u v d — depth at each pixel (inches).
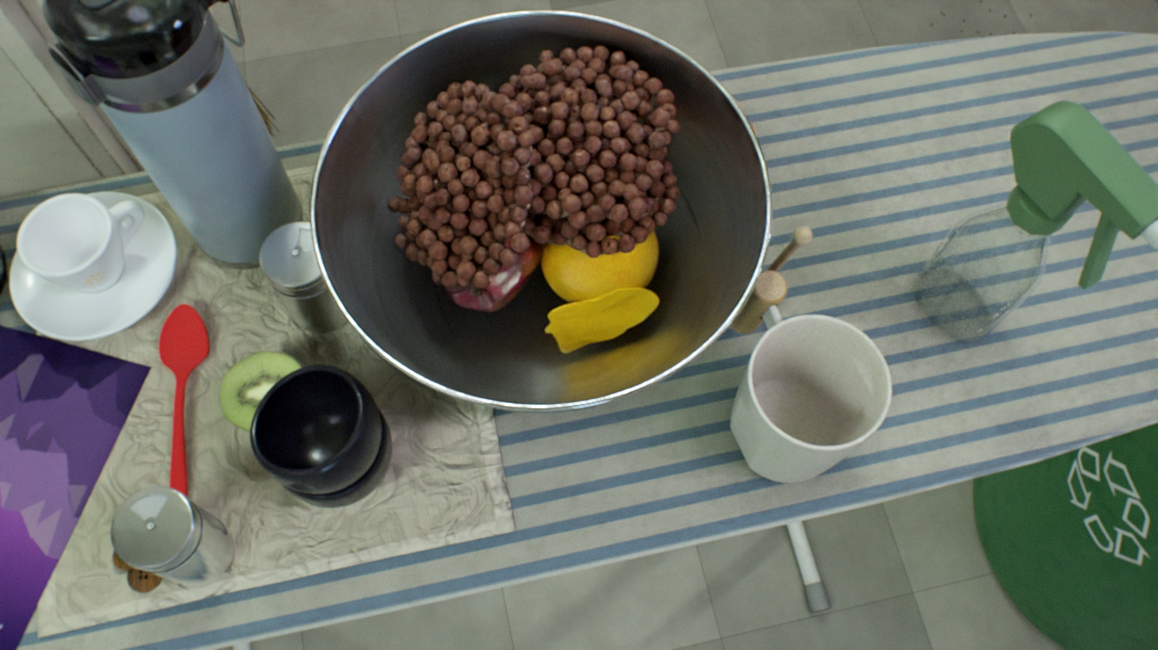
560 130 23.61
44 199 28.81
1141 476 40.74
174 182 23.20
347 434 23.94
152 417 26.02
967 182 29.32
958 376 26.73
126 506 21.77
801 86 30.73
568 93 23.95
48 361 26.61
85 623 23.80
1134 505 41.73
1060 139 20.24
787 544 58.37
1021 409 26.35
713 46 73.76
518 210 22.63
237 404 24.81
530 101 24.33
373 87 24.28
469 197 23.32
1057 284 27.93
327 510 25.04
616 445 25.85
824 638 56.14
